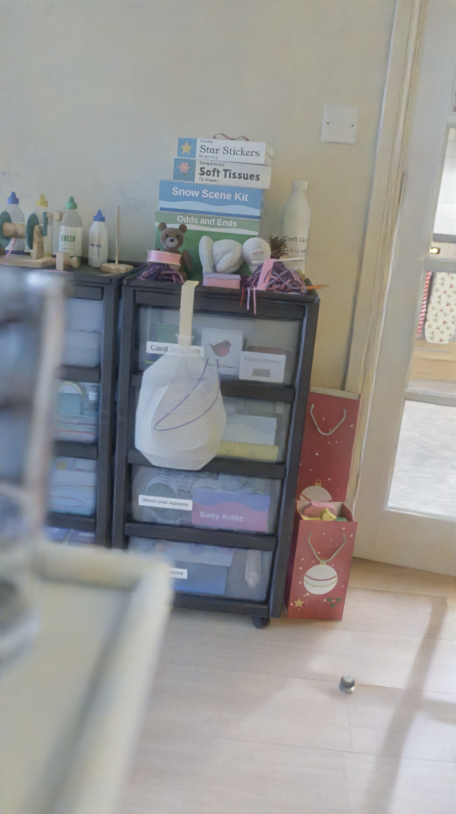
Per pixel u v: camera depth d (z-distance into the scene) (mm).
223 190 1452
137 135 1636
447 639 1579
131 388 1389
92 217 1699
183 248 1495
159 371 1306
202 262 1412
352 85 1574
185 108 1612
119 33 1573
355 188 1639
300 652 1488
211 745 1204
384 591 1764
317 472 1728
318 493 1742
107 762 229
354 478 1842
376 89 1573
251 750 1201
